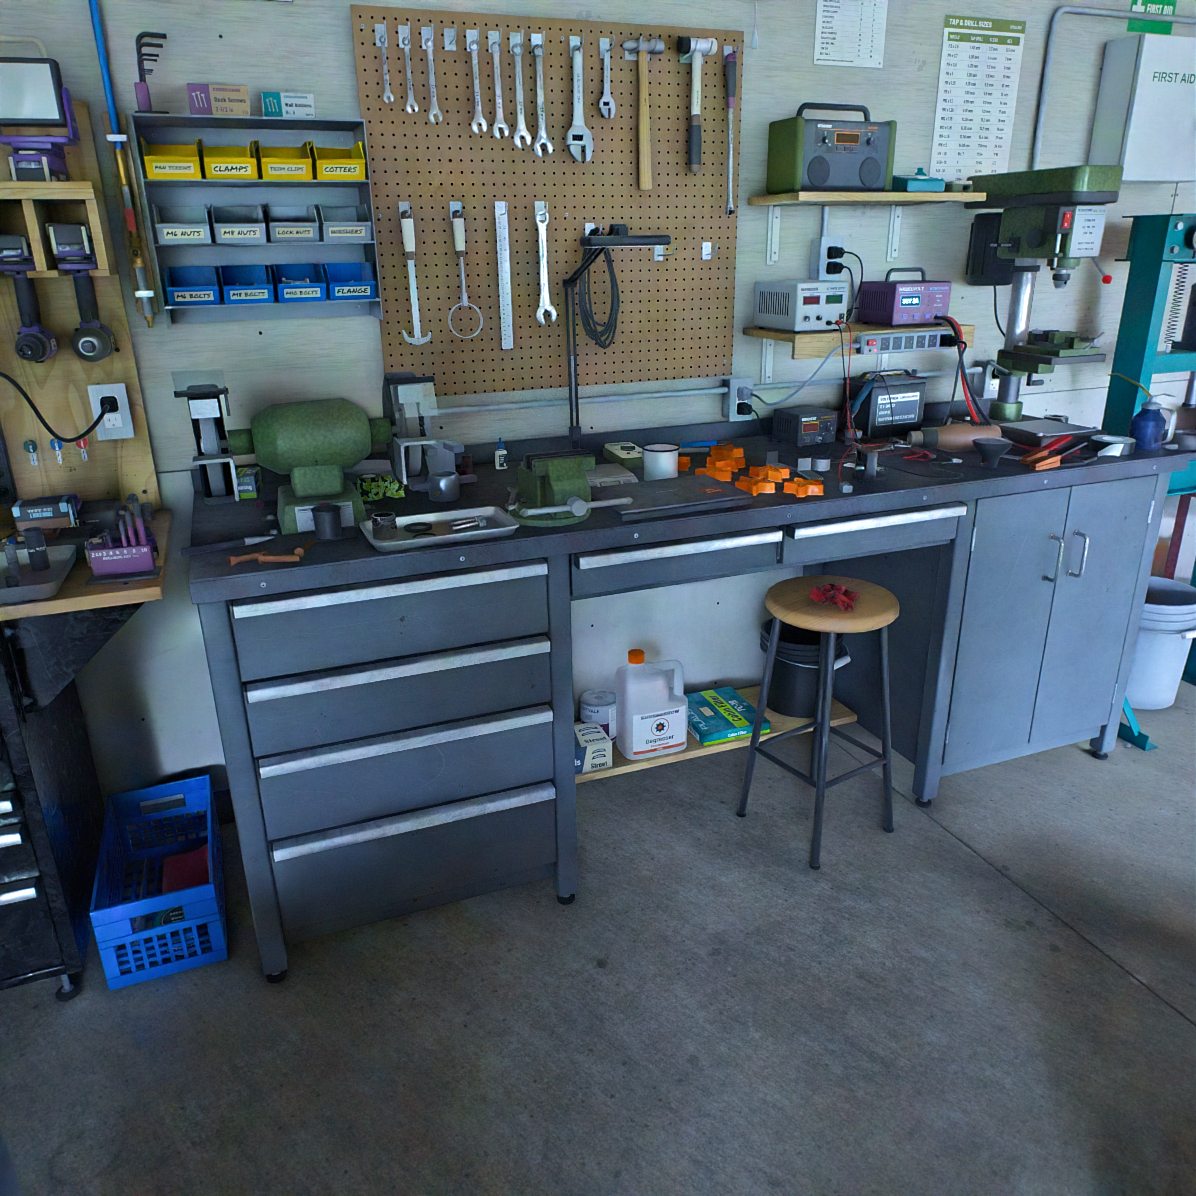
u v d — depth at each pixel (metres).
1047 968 1.959
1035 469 2.241
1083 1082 1.694
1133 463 2.326
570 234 2.308
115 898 2.141
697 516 1.917
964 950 2.013
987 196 2.542
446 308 2.257
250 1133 1.625
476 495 2.106
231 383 2.160
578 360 2.420
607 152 2.276
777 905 2.159
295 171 1.898
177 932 1.982
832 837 2.402
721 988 1.922
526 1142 1.599
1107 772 2.671
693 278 2.462
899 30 2.473
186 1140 1.614
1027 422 2.626
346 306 2.190
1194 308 2.685
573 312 2.330
